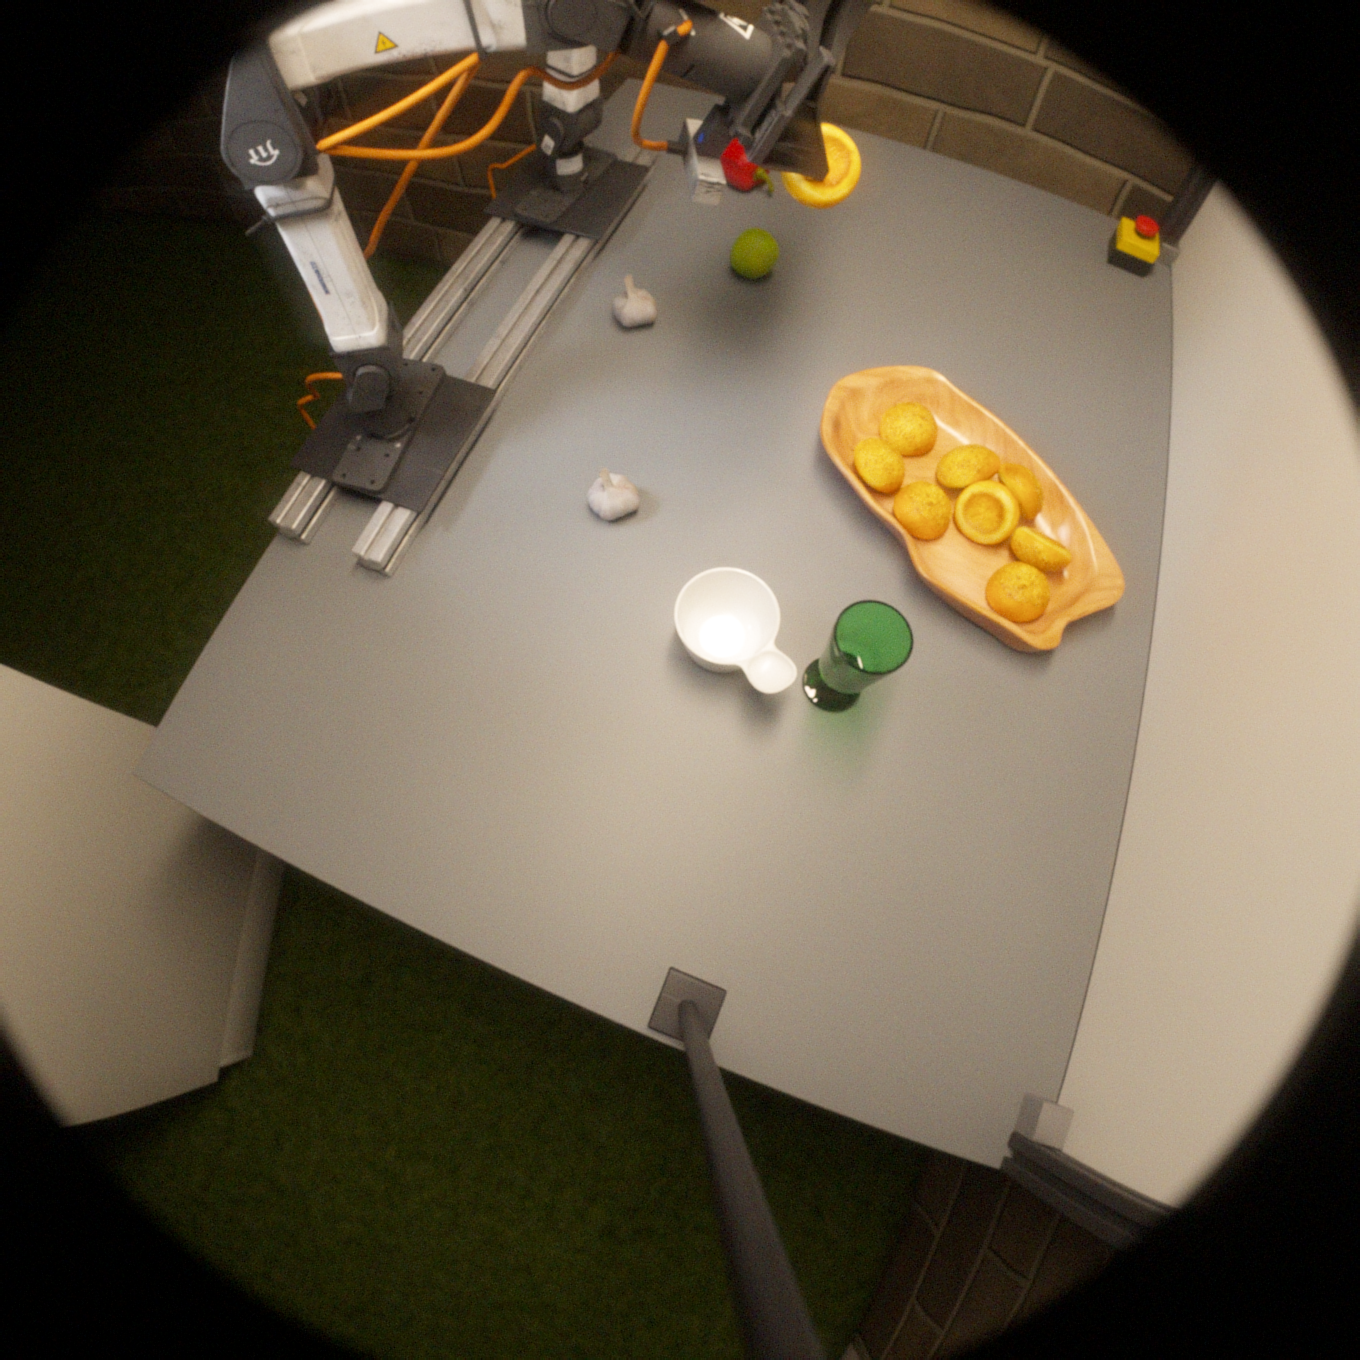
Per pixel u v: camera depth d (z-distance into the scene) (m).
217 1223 1.097
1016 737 0.708
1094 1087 0.545
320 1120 1.180
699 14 0.405
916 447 0.795
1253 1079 0.372
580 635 0.748
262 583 0.772
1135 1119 0.475
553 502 0.806
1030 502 0.723
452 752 0.704
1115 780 0.691
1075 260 0.966
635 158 0.984
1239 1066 0.394
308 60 0.375
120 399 1.775
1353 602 0.439
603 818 0.681
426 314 0.863
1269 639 0.540
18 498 1.668
